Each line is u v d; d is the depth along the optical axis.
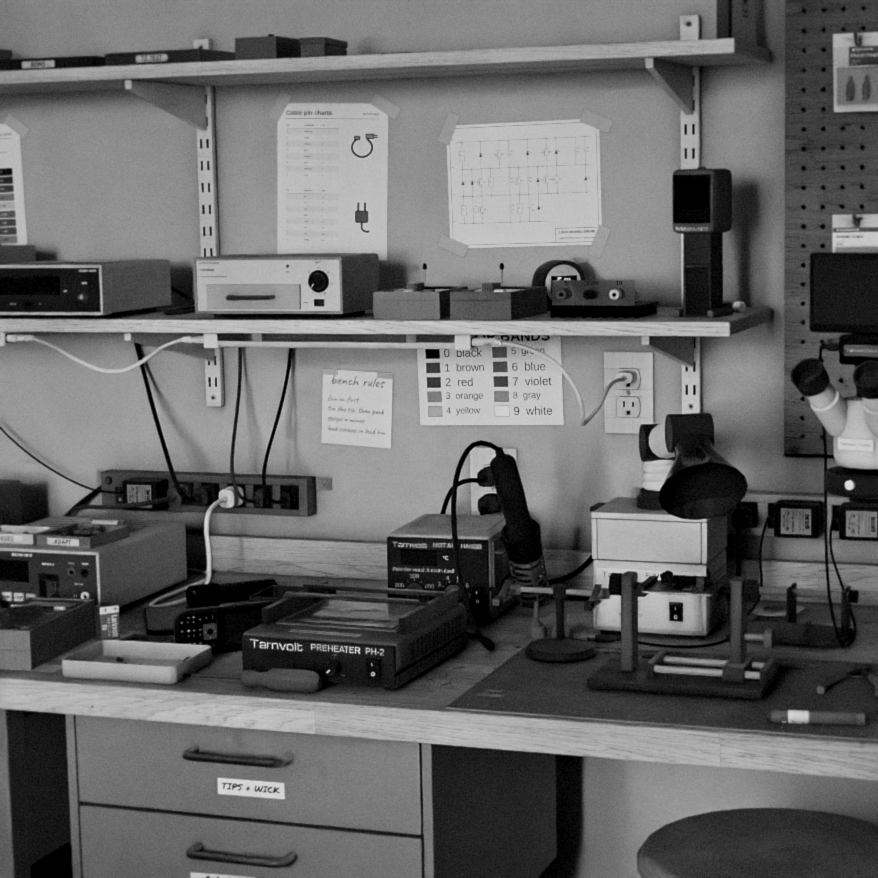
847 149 2.566
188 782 2.313
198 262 2.631
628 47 2.412
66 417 3.047
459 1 2.747
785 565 2.669
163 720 2.273
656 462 2.488
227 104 2.887
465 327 2.499
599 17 2.682
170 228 2.944
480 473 2.782
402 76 2.727
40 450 3.071
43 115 2.993
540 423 2.785
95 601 2.635
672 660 2.259
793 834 2.275
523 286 2.616
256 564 2.942
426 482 2.857
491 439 2.814
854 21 2.542
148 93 2.716
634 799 2.811
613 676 2.226
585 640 2.412
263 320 2.594
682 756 2.065
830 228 2.587
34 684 2.326
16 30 2.990
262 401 2.930
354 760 2.235
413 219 2.811
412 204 2.809
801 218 2.598
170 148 2.927
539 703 2.170
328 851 2.261
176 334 2.812
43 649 2.407
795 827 2.297
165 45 2.908
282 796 2.272
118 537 2.711
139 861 2.350
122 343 2.997
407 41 2.780
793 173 2.594
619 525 2.473
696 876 2.139
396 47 2.787
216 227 2.906
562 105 2.716
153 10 2.908
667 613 2.467
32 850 2.700
